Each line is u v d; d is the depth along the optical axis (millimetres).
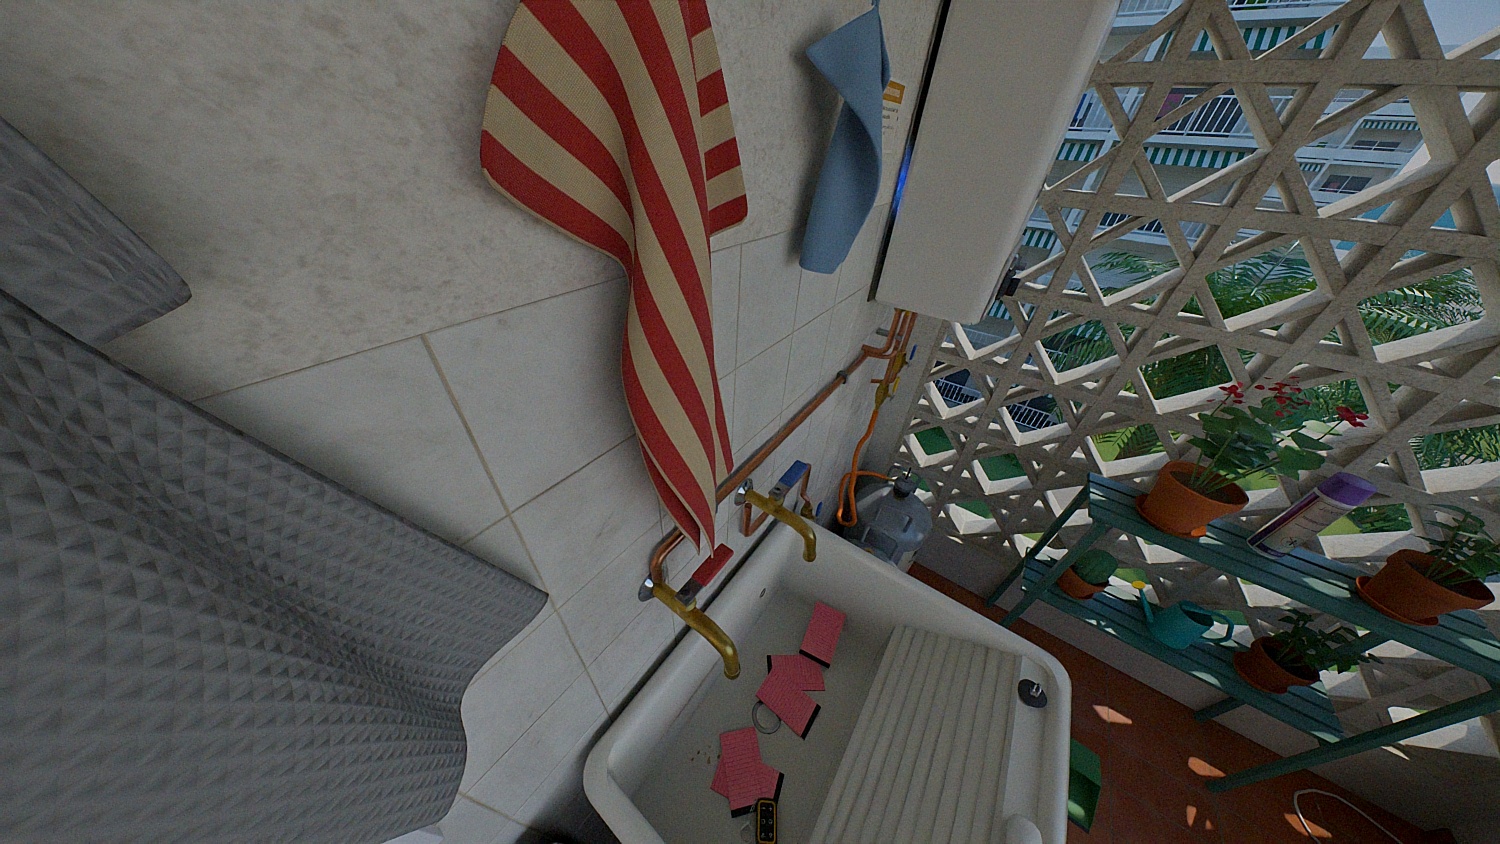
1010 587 1563
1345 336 825
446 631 253
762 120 352
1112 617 1182
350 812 180
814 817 628
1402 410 814
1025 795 522
